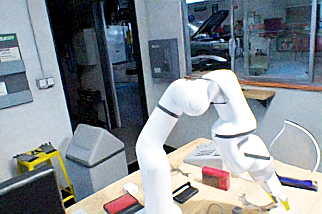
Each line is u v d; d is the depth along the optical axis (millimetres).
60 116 2574
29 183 317
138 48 3097
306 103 2001
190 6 15367
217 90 651
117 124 4523
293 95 2058
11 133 2303
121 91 7352
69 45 4860
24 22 2244
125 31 15154
